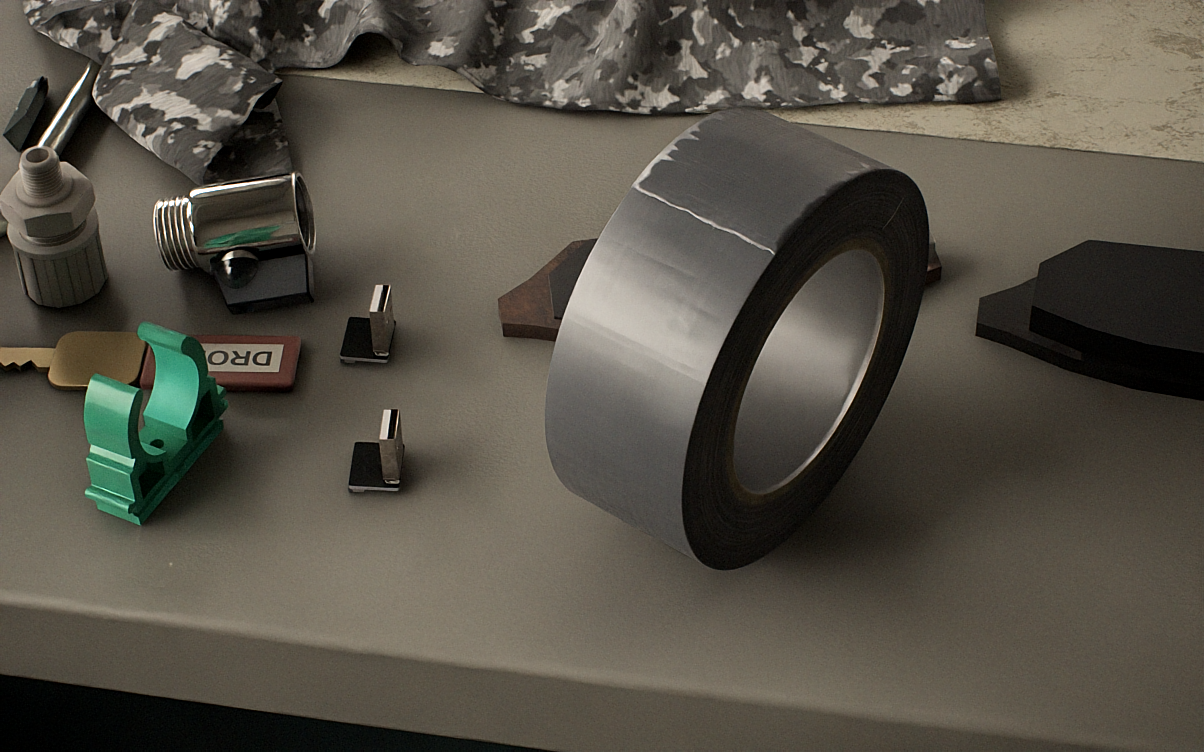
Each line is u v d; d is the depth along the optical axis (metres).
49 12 0.956
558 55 0.938
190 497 0.785
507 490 0.783
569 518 0.774
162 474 0.781
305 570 0.762
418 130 0.914
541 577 0.757
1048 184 0.882
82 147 0.913
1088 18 0.950
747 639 0.737
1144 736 0.707
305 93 0.932
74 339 0.834
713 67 0.930
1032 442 0.792
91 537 0.774
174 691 0.773
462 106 0.923
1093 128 0.903
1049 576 0.751
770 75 0.922
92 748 1.557
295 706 0.766
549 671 0.733
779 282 0.683
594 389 0.693
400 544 0.768
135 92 0.913
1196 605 0.741
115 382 0.753
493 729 0.755
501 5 0.955
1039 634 0.735
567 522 0.773
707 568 0.758
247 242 0.840
